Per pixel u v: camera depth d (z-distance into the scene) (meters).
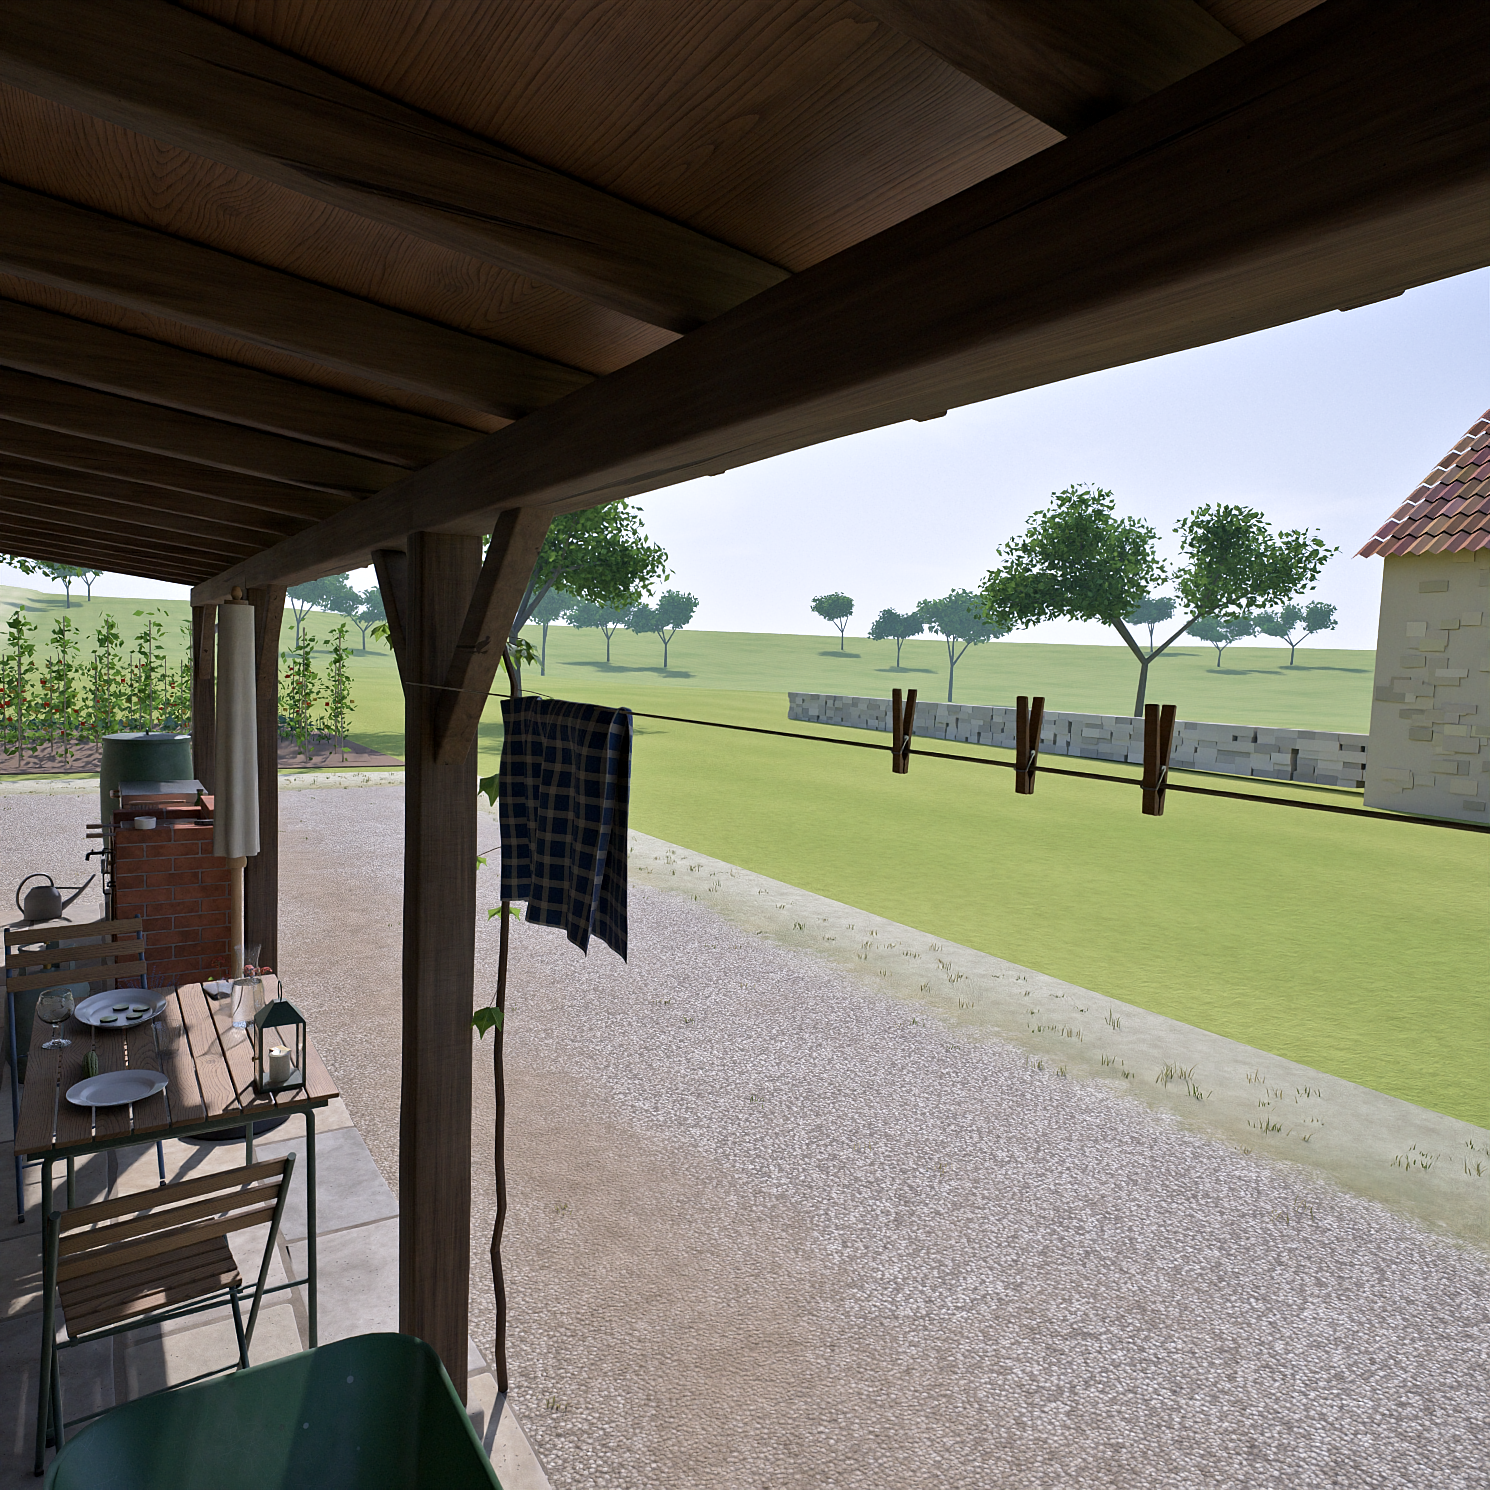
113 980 5.622
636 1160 3.818
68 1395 2.526
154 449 2.535
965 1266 3.217
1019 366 0.874
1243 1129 4.272
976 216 0.825
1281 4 0.772
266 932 4.881
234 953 3.974
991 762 0.797
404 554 2.698
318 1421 1.804
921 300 0.881
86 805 11.528
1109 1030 5.411
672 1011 5.454
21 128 1.230
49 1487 1.555
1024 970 6.444
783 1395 2.618
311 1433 1.789
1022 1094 4.548
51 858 8.686
